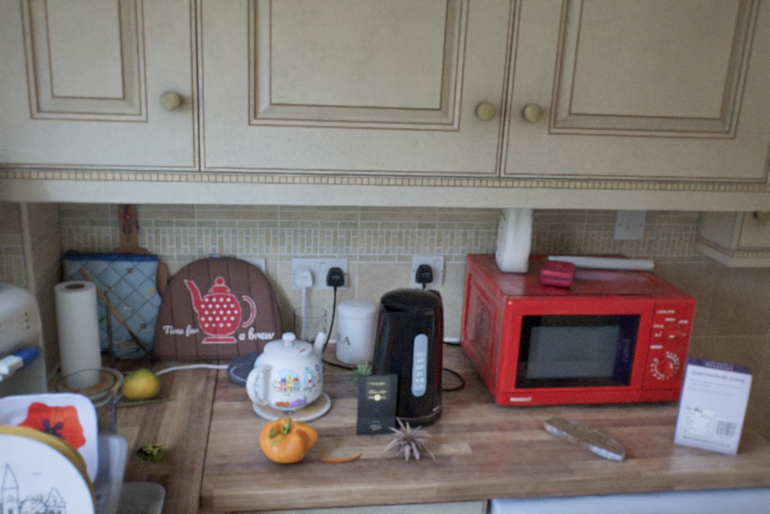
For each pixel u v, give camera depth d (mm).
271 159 1437
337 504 1362
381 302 1551
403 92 1436
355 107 1433
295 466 1415
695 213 2046
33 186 1390
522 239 1757
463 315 1954
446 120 1475
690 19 1475
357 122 1444
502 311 1700
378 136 1453
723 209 1608
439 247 1969
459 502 1435
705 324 2153
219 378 1759
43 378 1436
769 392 2256
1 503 1018
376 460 1448
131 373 1615
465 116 1466
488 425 1601
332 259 1925
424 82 1437
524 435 1567
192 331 1837
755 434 1616
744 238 1886
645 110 1517
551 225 1995
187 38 1352
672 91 1513
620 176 1552
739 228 1877
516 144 1498
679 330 1655
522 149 1503
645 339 1658
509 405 1694
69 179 1398
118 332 1832
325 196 1475
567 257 1841
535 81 1466
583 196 1553
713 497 1492
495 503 1442
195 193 1437
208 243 1876
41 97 1355
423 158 1479
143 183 1417
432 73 1434
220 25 1353
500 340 1637
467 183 1511
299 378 1565
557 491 1423
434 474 1410
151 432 1510
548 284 1695
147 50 1348
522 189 1529
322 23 1378
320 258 1923
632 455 1509
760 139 1571
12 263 1575
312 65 1398
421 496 1383
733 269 2114
